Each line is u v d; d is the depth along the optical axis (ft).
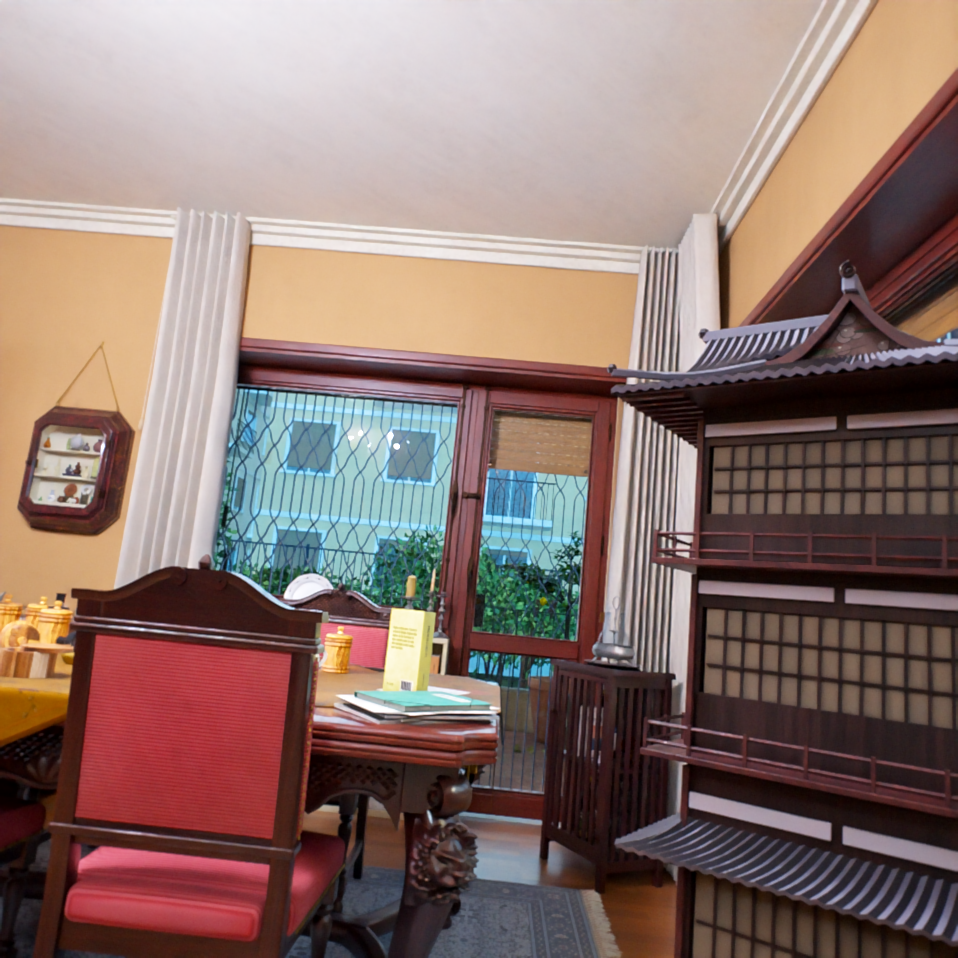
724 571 2.091
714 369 2.221
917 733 1.757
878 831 1.764
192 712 4.344
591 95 9.185
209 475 12.205
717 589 2.078
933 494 1.843
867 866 1.751
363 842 9.001
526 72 8.902
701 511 2.155
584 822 9.897
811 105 8.476
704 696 2.056
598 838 9.564
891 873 1.727
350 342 12.933
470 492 13.196
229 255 12.857
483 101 9.484
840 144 7.629
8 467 12.698
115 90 9.971
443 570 13.016
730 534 2.008
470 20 8.197
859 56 7.357
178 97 9.989
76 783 4.345
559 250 12.892
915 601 1.799
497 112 9.667
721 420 2.182
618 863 9.601
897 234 7.350
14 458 12.723
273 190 12.087
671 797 10.533
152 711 4.353
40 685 5.136
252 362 13.591
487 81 9.118
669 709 10.244
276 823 4.285
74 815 4.345
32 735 5.102
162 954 4.266
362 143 10.606
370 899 8.498
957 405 1.842
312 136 10.557
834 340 2.178
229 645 4.341
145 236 13.354
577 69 8.773
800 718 1.907
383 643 9.346
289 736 4.312
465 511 13.188
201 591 4.385
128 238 13.388
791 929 1.836
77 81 9.863
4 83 10.050
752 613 2.035
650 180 10.819
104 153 11.495
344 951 7.194
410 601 12.654
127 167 11.826
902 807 1.746
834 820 1.820
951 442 1.834
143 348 13.013
